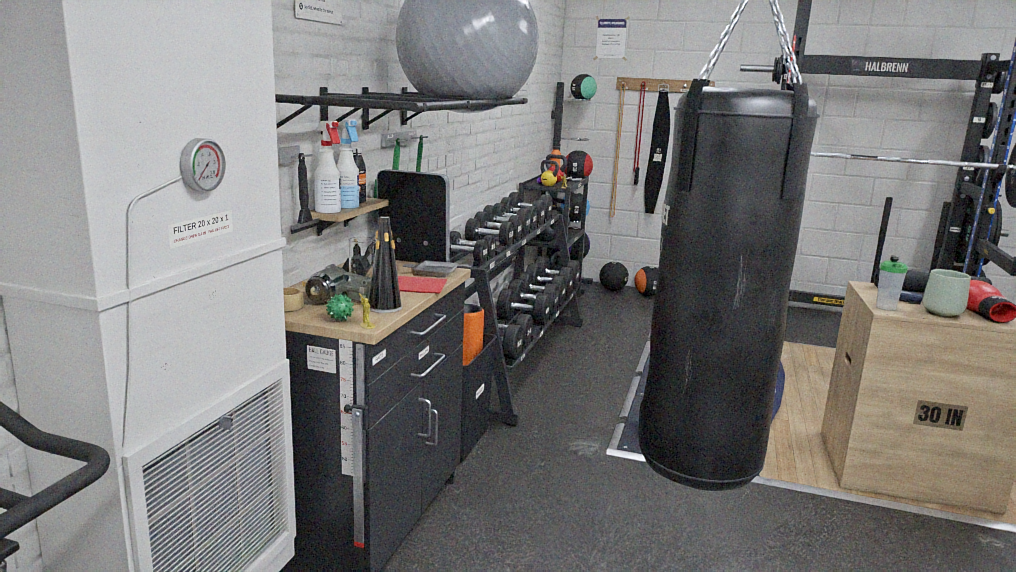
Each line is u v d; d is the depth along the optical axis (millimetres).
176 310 1529
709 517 2752
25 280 1372
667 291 1888
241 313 1742
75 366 1389
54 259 1336
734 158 1698
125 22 1313
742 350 1811
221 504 1795
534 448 3204
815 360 4378
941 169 4954
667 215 1861
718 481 1914
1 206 1343
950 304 2731
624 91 5384
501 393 3374
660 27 5264
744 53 5144
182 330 1554
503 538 2570
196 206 1548
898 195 5073
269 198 1793
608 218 5732
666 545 2573
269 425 1946
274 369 1878
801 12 4238
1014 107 4042
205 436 1708
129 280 1386
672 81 5312
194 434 1671
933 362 2765
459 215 3807
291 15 2189
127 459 1428
